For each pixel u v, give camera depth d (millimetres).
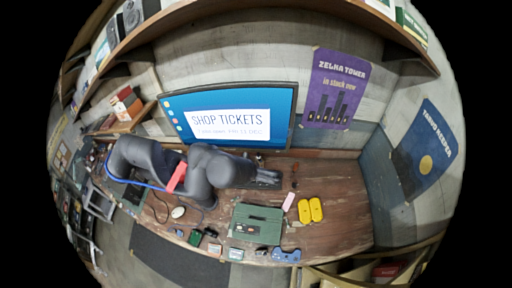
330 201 644
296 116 645
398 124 390
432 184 126
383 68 333
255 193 729
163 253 914
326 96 528
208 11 235
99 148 1141
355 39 297
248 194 727
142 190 710
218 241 547
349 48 336
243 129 502
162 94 400
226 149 612
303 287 453
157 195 717
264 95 384
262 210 602
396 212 320
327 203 640
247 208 615
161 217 614
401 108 352
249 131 507
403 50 151
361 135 667
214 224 612
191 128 526
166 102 425
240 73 506
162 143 932
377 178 551
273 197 705
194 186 263
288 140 522
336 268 499
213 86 373
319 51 383
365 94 467
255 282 787
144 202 622
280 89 362
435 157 131
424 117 196
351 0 83
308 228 564
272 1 202
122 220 1072
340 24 272
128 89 449
